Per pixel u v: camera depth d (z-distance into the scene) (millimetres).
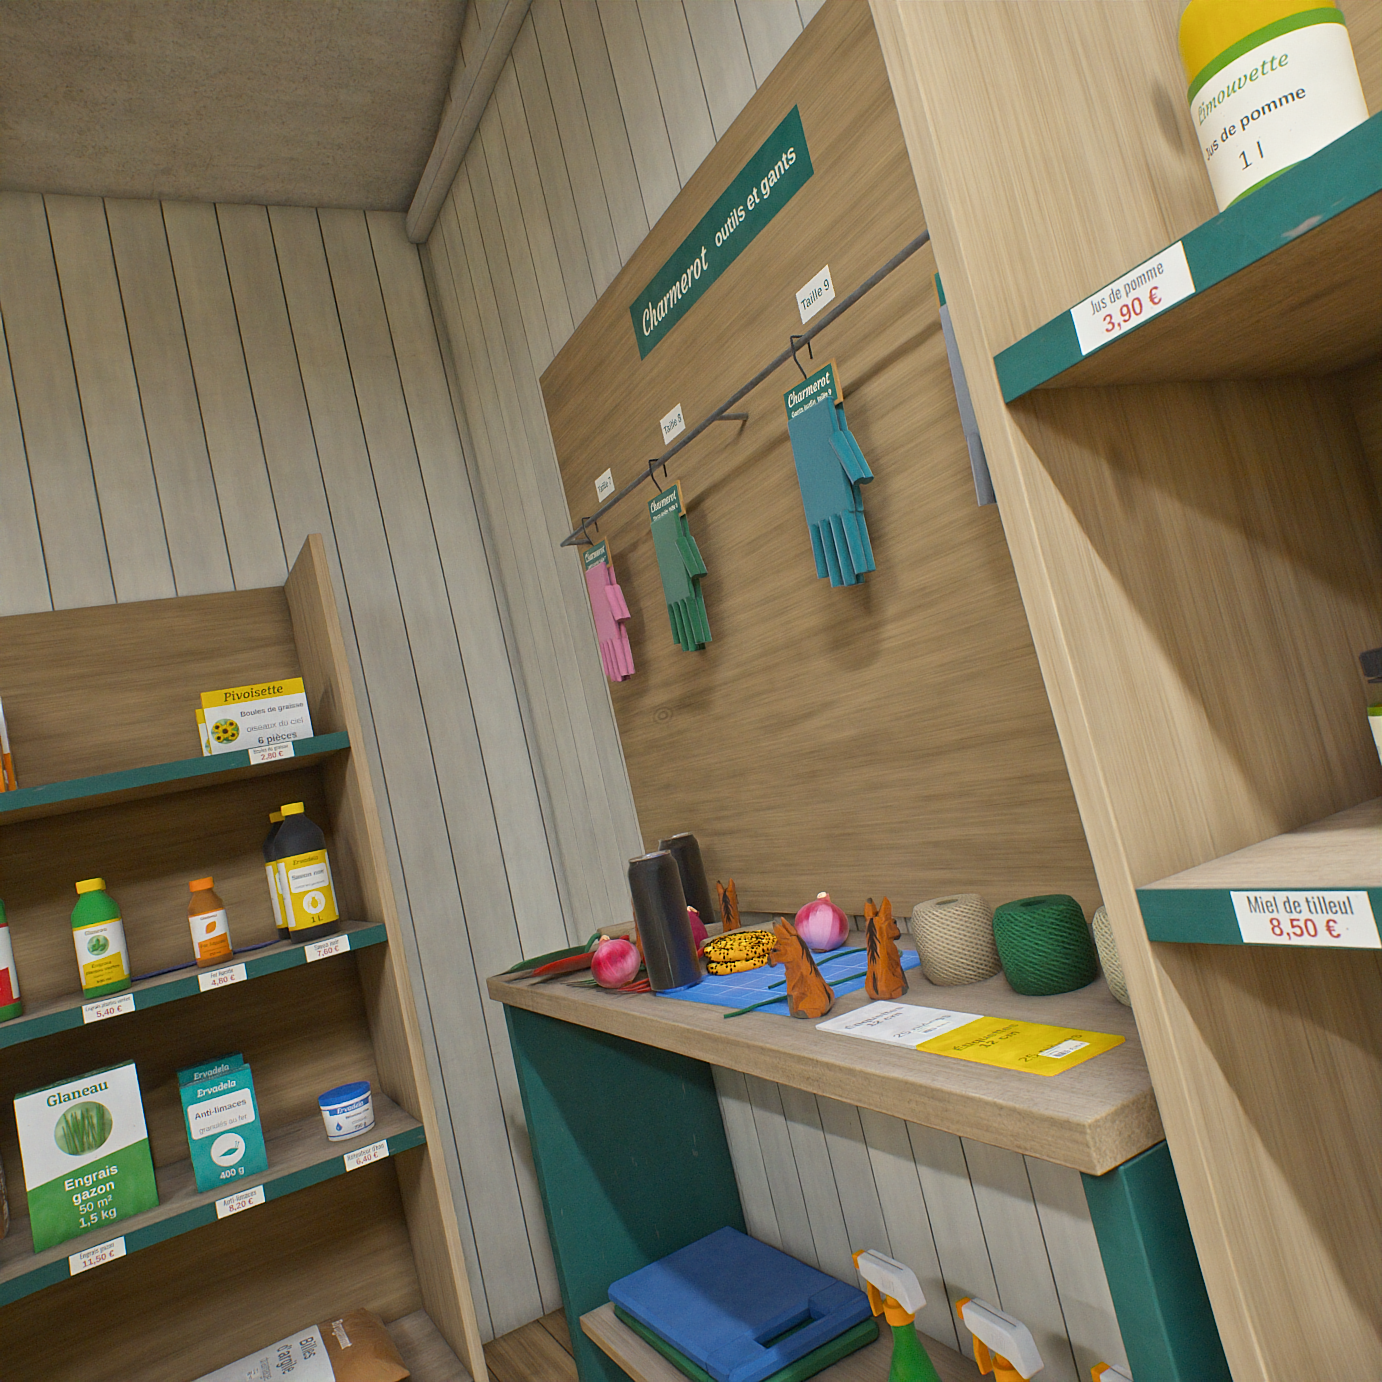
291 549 2318
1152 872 618
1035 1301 1276
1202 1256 606
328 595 1957
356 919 2140
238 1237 2027
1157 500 682
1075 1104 698
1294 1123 632
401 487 2455
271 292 2405
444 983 2291
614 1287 1696
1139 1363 687
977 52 684
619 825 2133
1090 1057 777
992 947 1064
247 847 2160
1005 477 641
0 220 2181
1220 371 708
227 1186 1764
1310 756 703
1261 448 742
